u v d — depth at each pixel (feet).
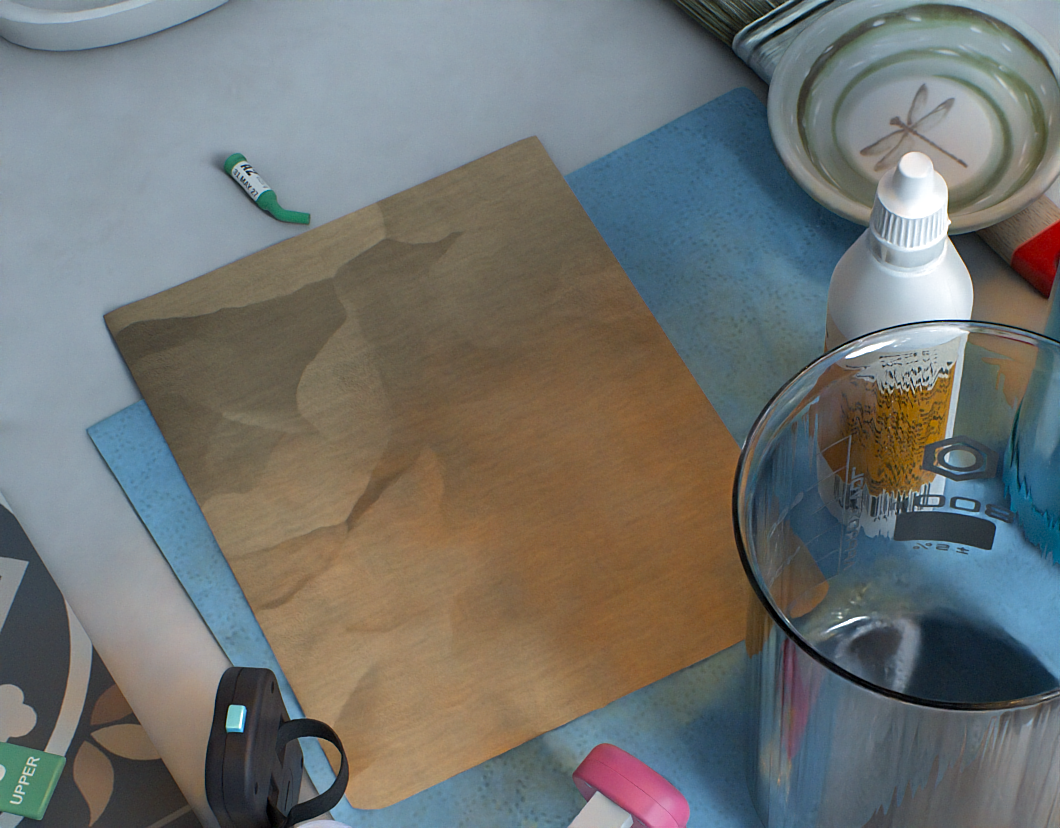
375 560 2.274
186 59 2.601
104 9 2.560
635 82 2.564
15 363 2.412
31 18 2.560
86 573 2.289
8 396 2.392
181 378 2.383
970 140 2.433
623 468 2.315
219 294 2.438
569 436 2.335
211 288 2.443
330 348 2.396
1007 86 2.453
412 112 2.554
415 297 2.423
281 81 2.581
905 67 2.478
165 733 2.203
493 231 2.460
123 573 2.288
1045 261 2.390
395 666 2.218
